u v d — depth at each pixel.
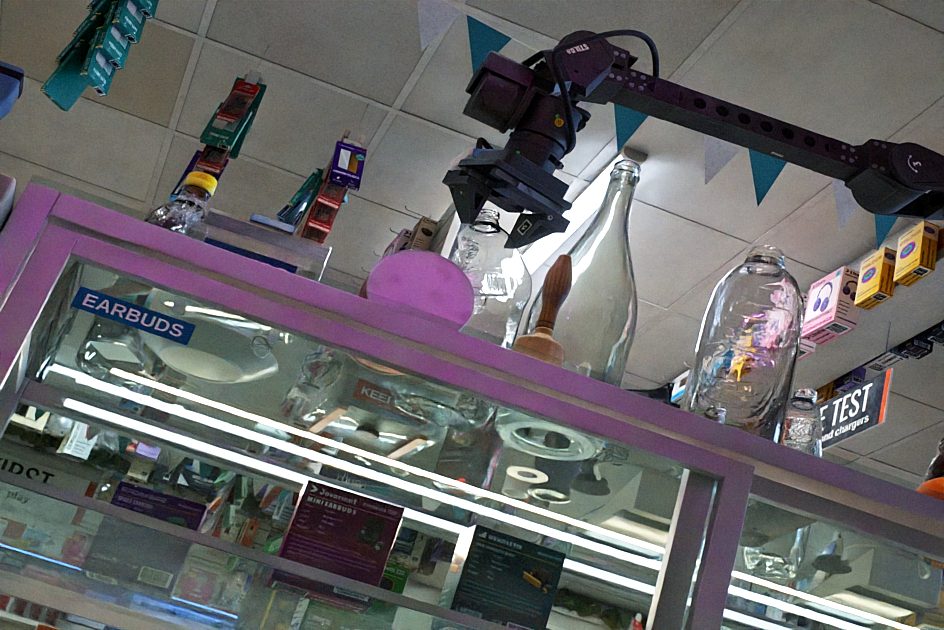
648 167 4.111
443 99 4.036
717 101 1.504
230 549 1.040
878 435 5.429
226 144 3.728
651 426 1.142
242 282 1.070
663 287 4.749
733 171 4.028
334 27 3.838
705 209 4.246
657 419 1.139
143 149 4.701
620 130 3.118
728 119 1.499
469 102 1.415
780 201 4.111
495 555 1.162
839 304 4.073
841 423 4.159
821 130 3.754
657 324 5.007
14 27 4.196
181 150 4.650
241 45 4.017
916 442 5.408
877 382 4.064
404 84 4.010
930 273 3.863
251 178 4.715
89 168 4.913
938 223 3.885
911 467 5.635
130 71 4.276
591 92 1.463
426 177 4.452
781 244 4.325
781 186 4.039
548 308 1.248
